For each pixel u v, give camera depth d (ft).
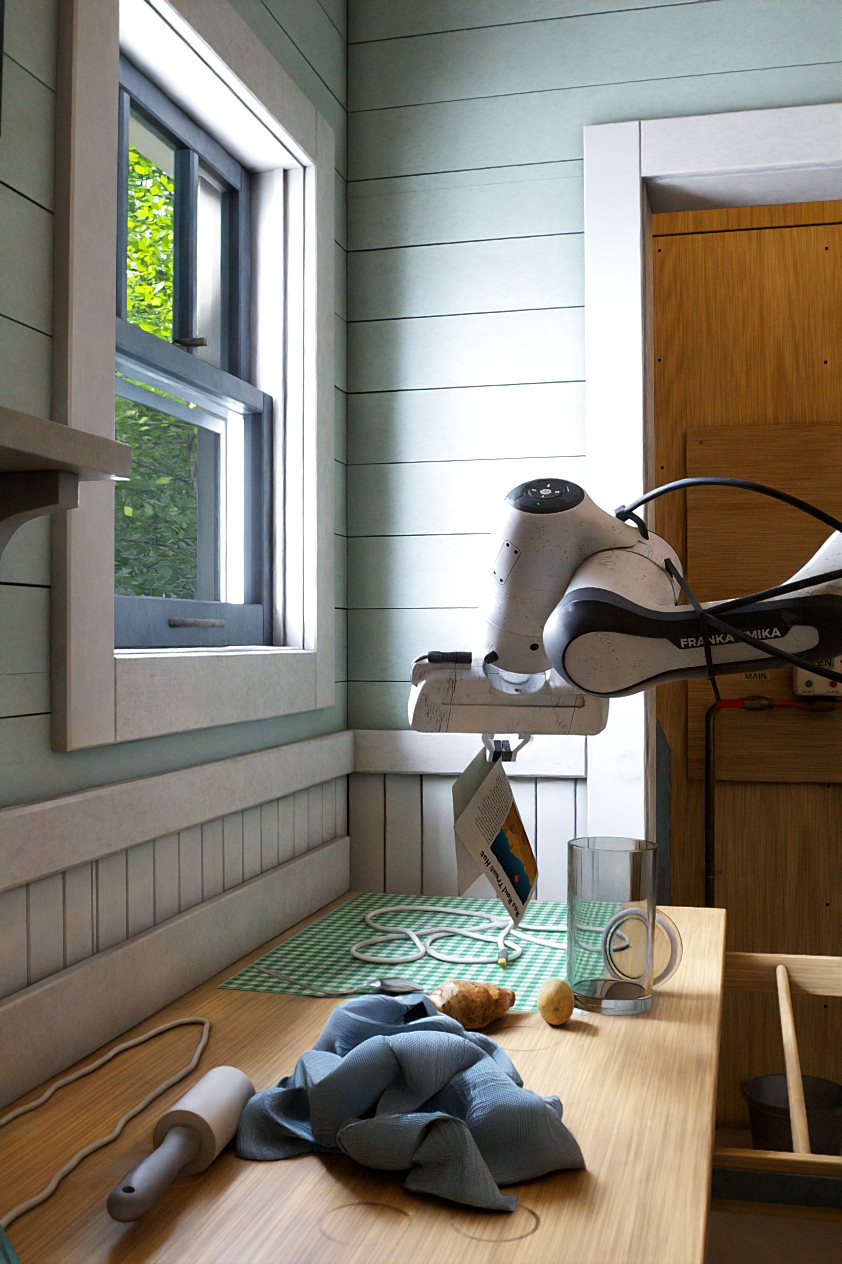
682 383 11.044
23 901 3.725
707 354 10.990
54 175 3.902
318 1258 2.648
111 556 4.137
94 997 4.002
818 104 6.215
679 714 11.032
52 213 3.908
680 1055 3.965
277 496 6.129
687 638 3.315
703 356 10.998
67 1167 3.062
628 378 6.387
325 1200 2.933
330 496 6.356
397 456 6.767
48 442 3.091
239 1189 2.991
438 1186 2.914
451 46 6.705
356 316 6.832
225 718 5.054
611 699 6.398
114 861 4.277
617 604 3.356
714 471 10.911
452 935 5.610
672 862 11.037
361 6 6.839
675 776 11.037
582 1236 2.744
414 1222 2.819
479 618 3.878
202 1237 2.741
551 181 6.561
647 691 6.417
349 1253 2.671
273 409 6.138
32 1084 3.637
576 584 3.529
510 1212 2.867
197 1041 4.121
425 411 6.729
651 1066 3.864
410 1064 3.100
